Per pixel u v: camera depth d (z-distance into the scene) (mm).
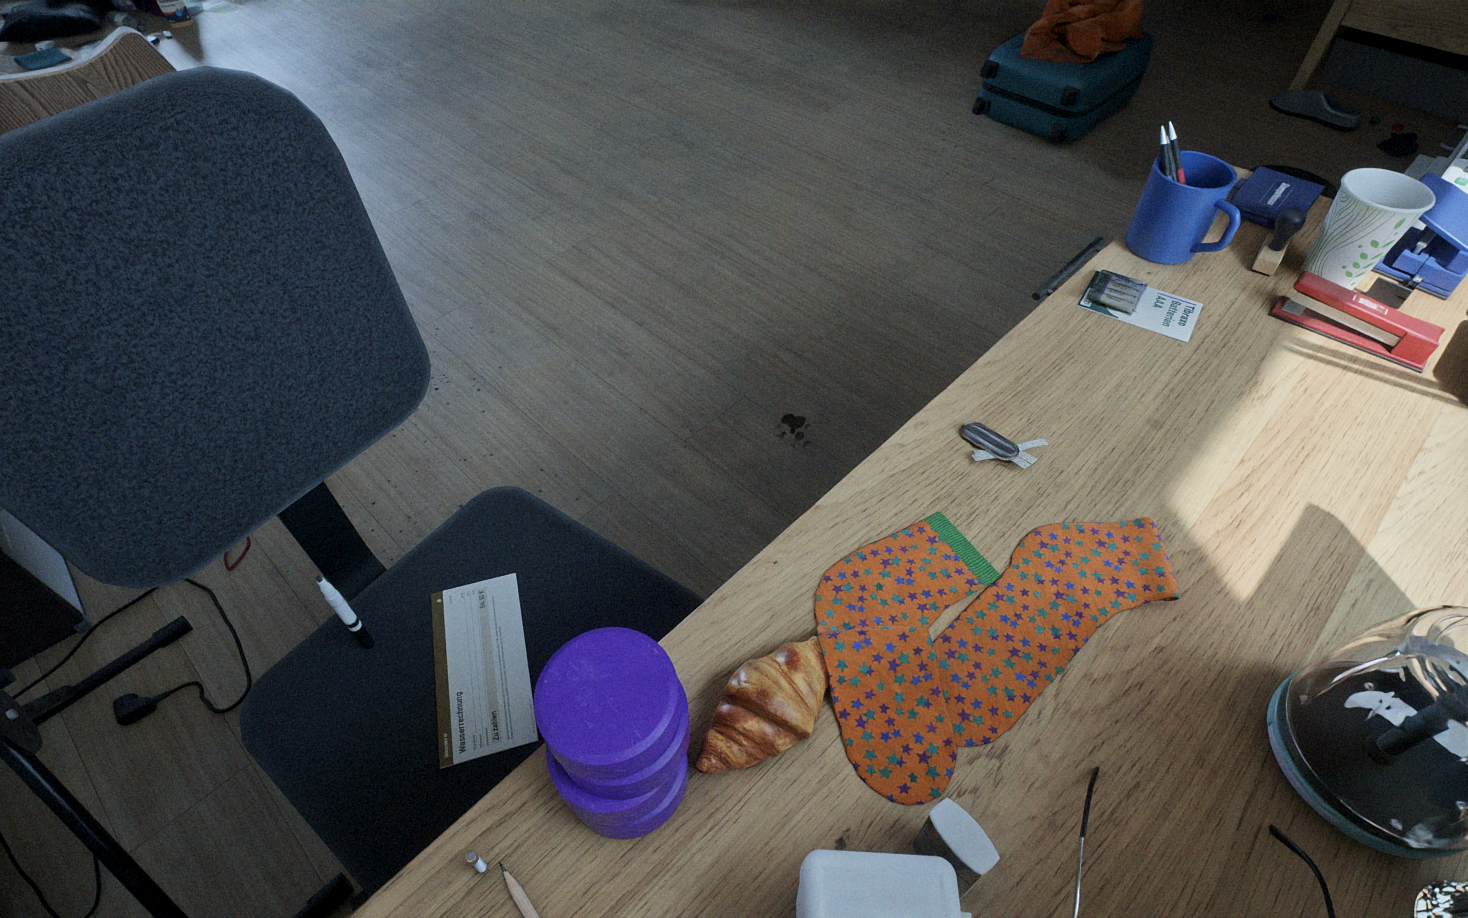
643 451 1690
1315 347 784
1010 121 2572
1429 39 2380
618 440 1713
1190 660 567
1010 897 470
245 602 1461
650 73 2925
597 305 2023
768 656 552
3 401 593
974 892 472
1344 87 2754
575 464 1669
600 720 429
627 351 1904
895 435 716
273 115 668
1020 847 488
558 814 505
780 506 1587
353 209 756
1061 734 533
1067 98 2354
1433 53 2883
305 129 693
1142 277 864
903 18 3227
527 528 985
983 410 735
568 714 431
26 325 587
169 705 1331
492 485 1635
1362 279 855
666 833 496
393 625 899
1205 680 557
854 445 1691
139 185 611
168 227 637
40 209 569
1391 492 664
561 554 959
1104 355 782
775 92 2804
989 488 674
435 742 809
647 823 480
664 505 1593
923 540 637
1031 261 2116
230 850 1179
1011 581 610
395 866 732
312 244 736
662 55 3028
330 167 723
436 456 1691
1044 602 598
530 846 493
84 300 610
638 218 2286
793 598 606
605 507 1593
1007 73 2487
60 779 1253
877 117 2667
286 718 828
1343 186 780
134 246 623
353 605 920
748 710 513
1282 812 498
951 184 2379
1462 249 802
